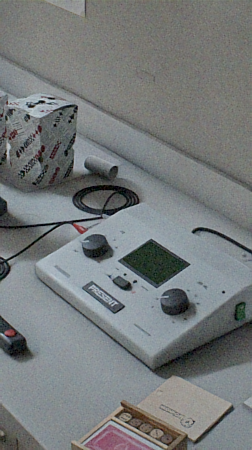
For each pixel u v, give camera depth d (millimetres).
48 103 1641
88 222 1553
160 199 1661
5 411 1098
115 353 1213
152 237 1382
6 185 1660
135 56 1728
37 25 1973
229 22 1504
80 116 1903
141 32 1695
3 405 1099
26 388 1130
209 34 1550
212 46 1552
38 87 2006
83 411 1099
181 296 1235
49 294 1333
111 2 1743
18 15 2025
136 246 1367
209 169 1619
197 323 1214
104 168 1711
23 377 1150
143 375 1175
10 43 2084
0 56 2121
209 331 1235
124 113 1804
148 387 1153
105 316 1244
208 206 1647
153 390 1148
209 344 1251
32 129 1609
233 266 1314
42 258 1428
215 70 1562
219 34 1530
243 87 1518
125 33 1734
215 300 1247
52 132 1628
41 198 1623
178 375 1181
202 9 1547
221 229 1572
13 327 1216
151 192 1685
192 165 1652
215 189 1619
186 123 1660
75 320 1277
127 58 1750
